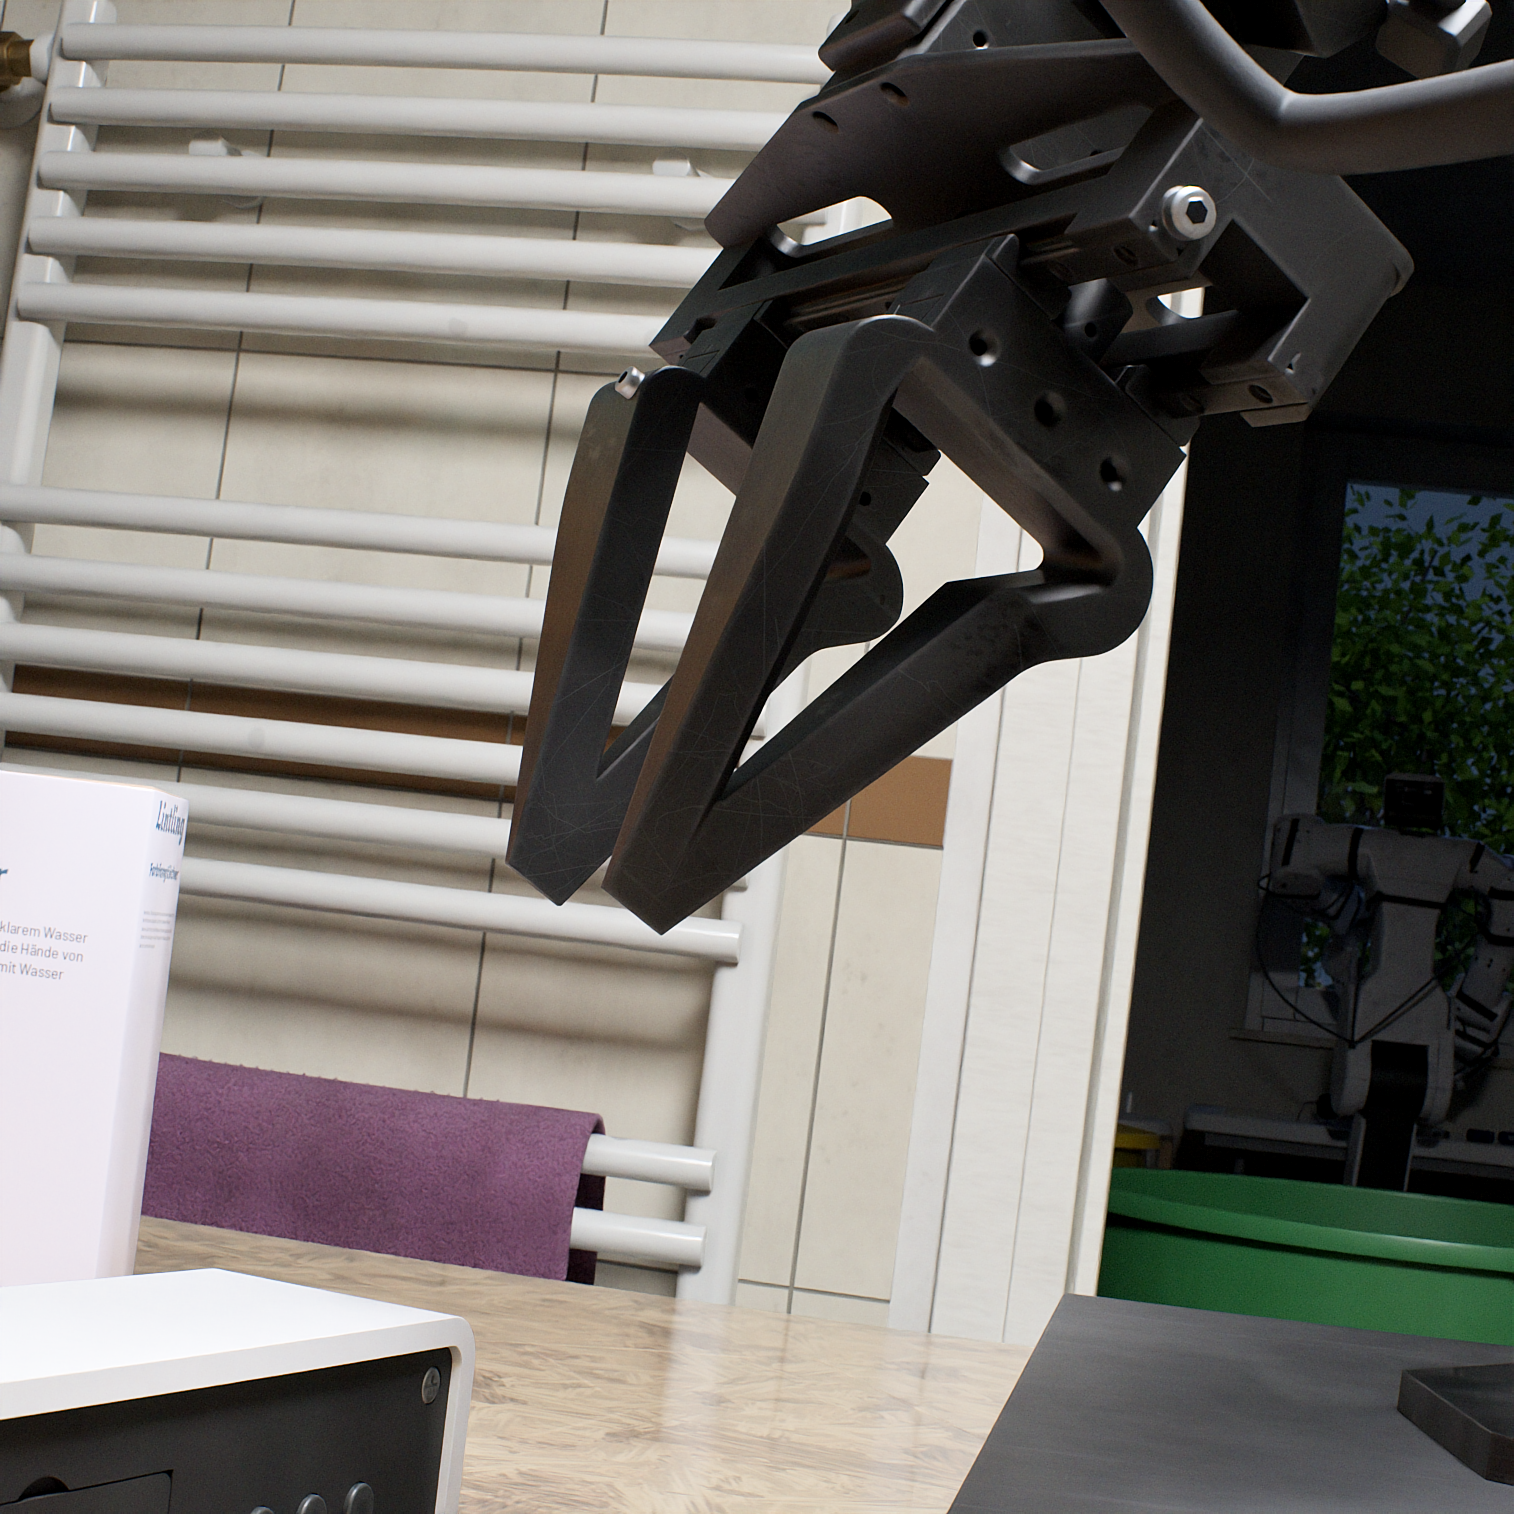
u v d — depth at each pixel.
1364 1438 0.518
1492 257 5.869
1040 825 1.434
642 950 1.392
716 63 1.425
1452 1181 5.971
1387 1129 5.099
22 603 1.513
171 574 1.459
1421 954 5.133
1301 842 5.220
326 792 1.522
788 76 1.421
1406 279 0.314
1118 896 1.501
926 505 1.469
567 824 0.373
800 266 0.392
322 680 1.435
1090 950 1.422
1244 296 0.316
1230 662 6.184
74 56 1.511
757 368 0.388
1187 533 6.233
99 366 1.577
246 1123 1.400
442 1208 1.371
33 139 1.602
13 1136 0.575
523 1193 1.363
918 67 0.343
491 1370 0.768
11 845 0.580
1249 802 6.145
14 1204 0.574
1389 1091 5.073
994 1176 1.420
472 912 1.405
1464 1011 5.305
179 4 1.591
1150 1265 2.043
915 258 0.350
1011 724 1.442
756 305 0.393
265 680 1.445
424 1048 1.496
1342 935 5.787
